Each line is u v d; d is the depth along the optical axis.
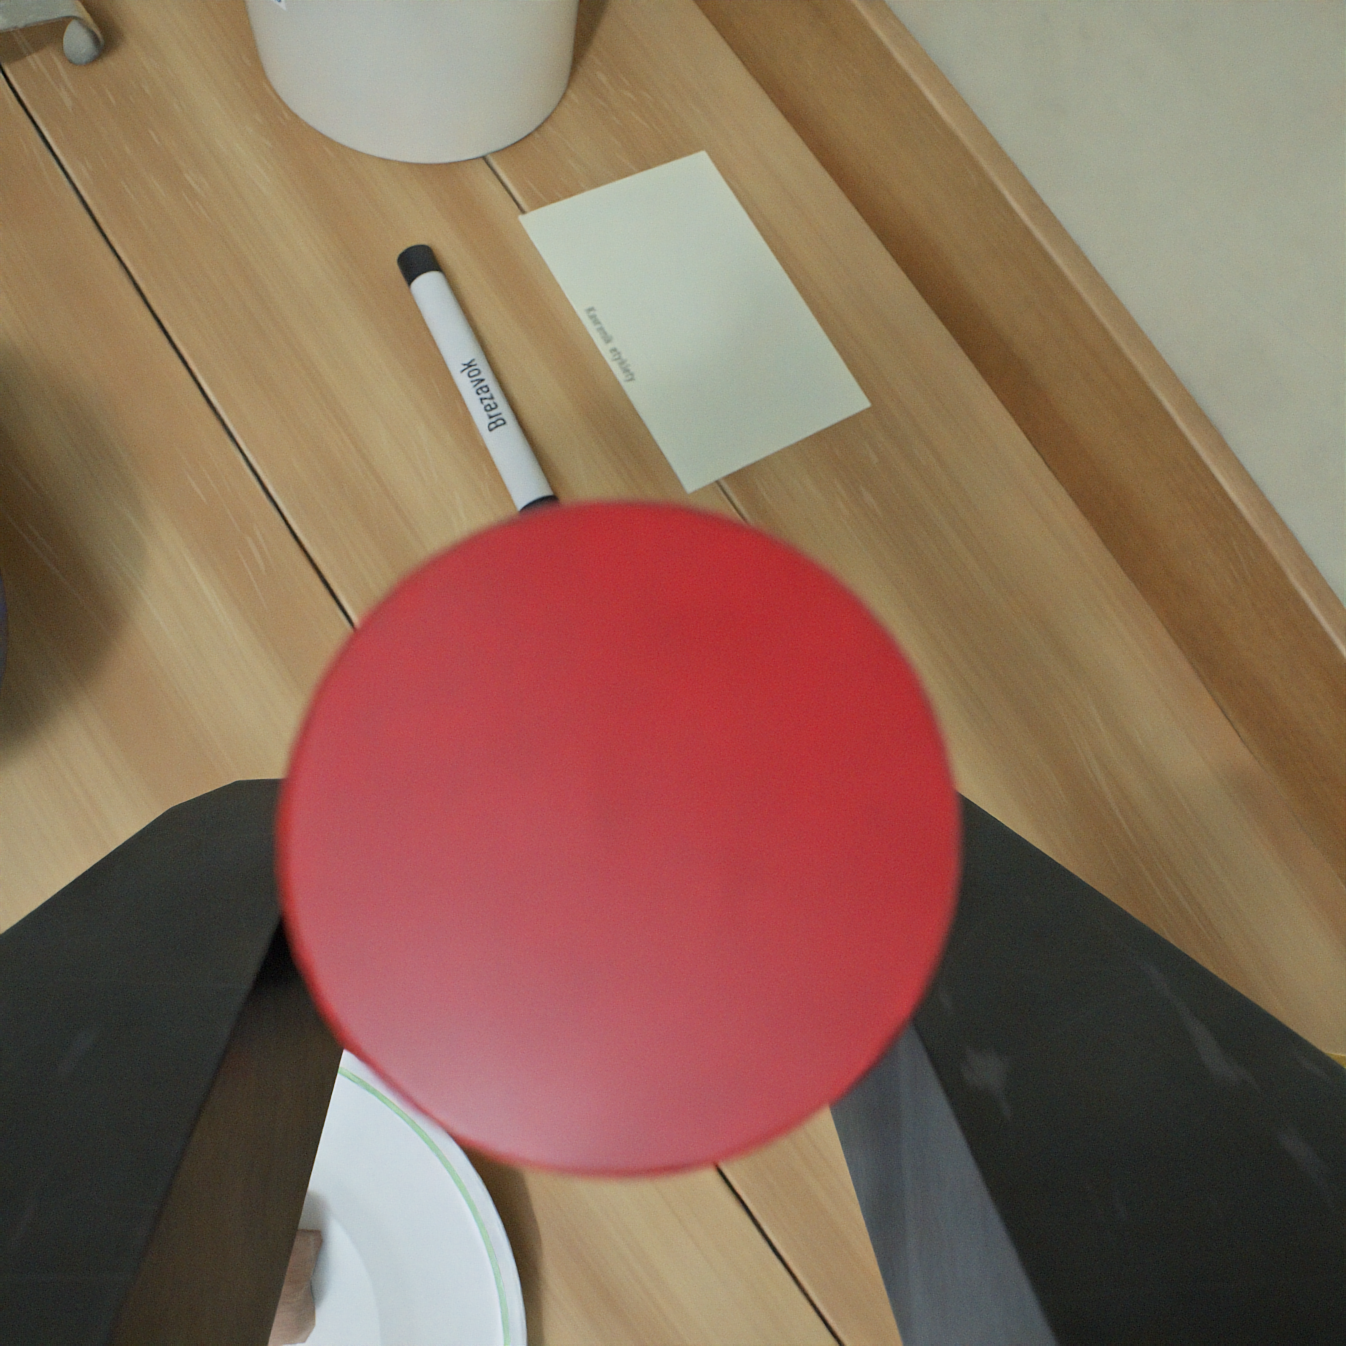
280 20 0.312
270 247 0.346
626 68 0.397
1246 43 0.255
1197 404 0.331
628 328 0.367
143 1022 0.063
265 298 0.341
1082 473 0.380
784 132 0.407
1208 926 0.364
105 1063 0.060
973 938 0.075
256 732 0.308
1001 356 0.381
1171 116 0.285
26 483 0.309
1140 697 0.380
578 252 0.370
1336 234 0.264
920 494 0.379
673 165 0.389
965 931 0.076
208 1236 0.057
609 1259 0.294
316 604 0.321
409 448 0.340
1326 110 0.248
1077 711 0.373
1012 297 0.359
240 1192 0.063
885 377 0.388
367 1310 0.272
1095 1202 0.053
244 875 0.079
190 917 0.074
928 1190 0.063
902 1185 0.068
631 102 0.394
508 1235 0.290
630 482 0.354
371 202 0.358
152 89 0.350
